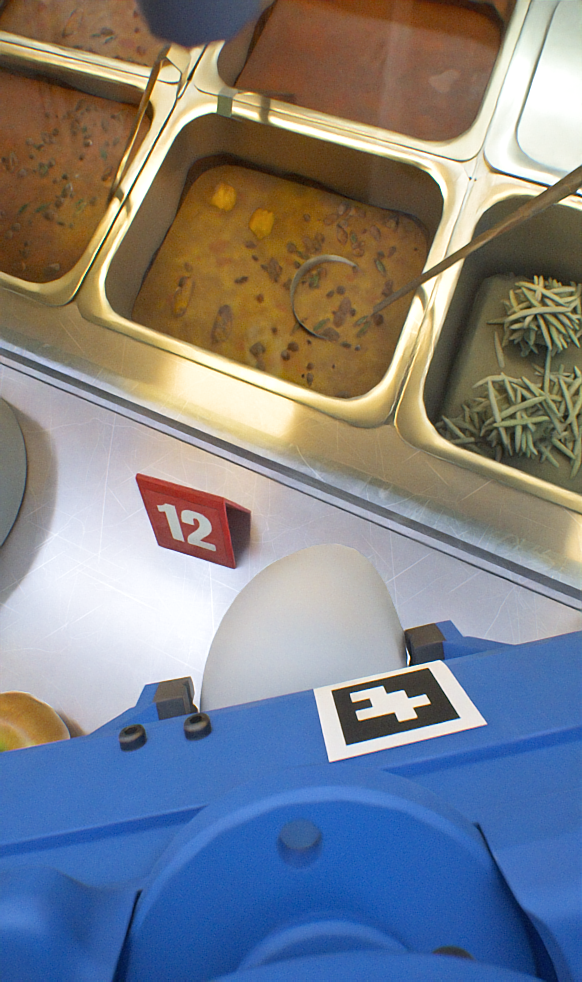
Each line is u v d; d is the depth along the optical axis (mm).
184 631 514
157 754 135
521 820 94
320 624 177
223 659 185
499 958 89
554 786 103
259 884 88
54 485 567
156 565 533
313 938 86
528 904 81
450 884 88
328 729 130
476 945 89
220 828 88
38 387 600
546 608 486
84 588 535
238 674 179
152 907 89
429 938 89
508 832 92
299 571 189
